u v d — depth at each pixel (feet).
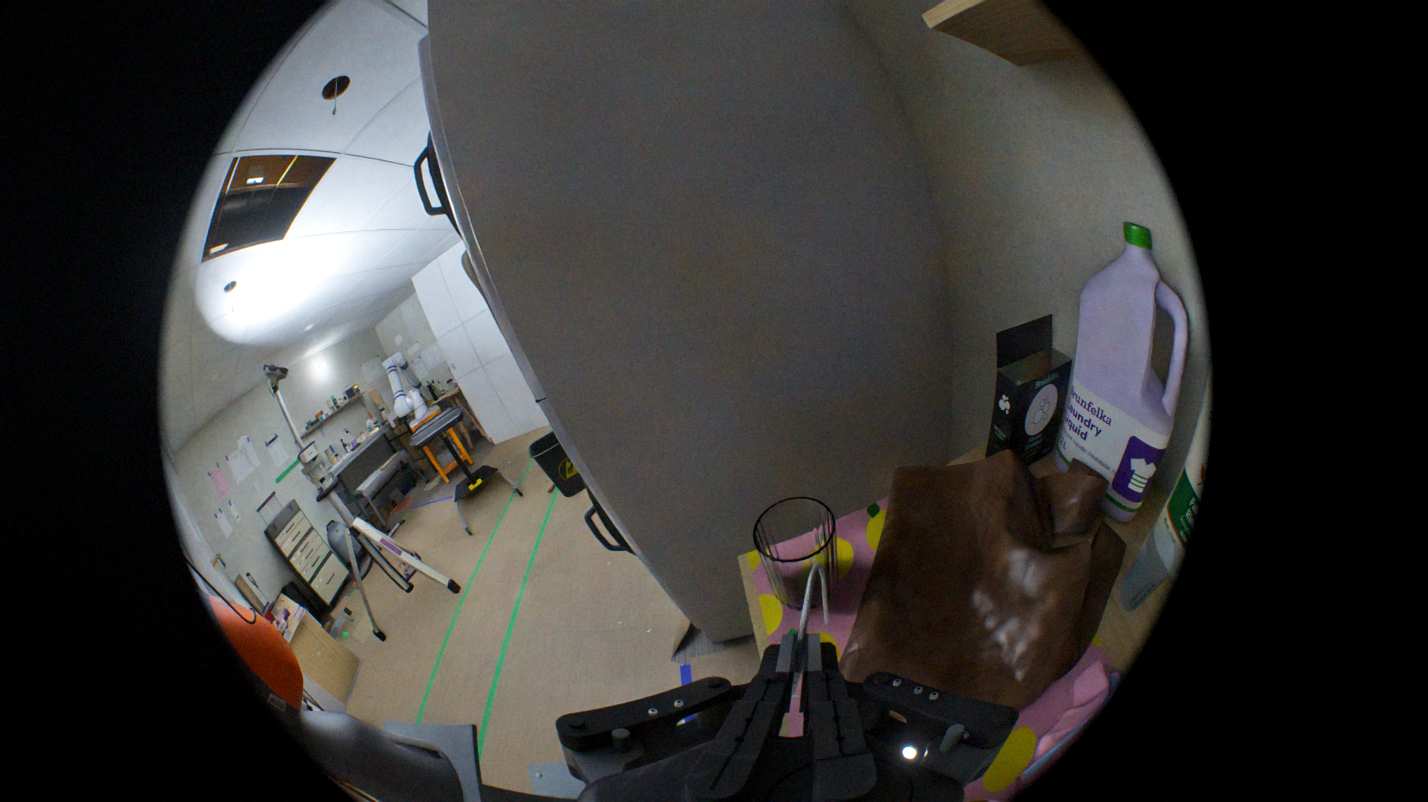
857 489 2.131
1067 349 0.779
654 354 1.674
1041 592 0.331
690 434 1.862
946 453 2.101
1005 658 0.318
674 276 1.532
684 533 2.166
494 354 9.796
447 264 8.501
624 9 0.903
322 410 6.905
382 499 9.022
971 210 1.131
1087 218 0.418
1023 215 0.795
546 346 1.621
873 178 1.351
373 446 9.435
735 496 2.059
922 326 1.685
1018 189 0.747
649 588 3.919
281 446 4.779
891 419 1.921
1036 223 0.735
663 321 1.613
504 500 7.239
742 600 2.573
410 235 5.614
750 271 1.539
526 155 1.236
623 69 1.090
